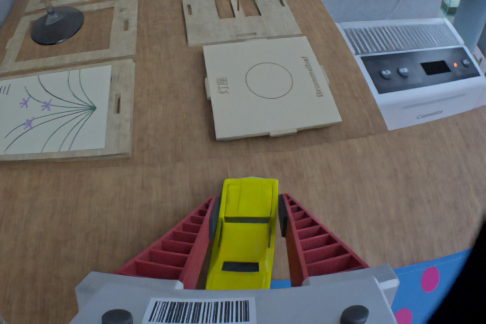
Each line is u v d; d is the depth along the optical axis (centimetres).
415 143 16.7
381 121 23.8
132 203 19.4
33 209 20.2
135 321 5.7
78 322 5.7
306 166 18.3
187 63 33.4
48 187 21.2
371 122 24.1
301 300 5.4
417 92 39.2
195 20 37.0
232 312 5.5
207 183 19.2
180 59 33.9
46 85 34.3
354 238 14.4
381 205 15.0
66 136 29.4
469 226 11.1
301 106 25.5
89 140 28.6
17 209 20.4
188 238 12.7
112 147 27.7
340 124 24.9
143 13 40.4
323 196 16.7
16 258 18.0
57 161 28.4
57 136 29.6
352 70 28.2
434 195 13.8
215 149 26.4
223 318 5.4
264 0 37.3
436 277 10.1
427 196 14.0
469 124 15.5
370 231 14.3
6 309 15.8
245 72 29.2
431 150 15.8
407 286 10.8
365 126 24.0
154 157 27.1
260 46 30.9
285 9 35.5
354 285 5.2
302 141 24.9
